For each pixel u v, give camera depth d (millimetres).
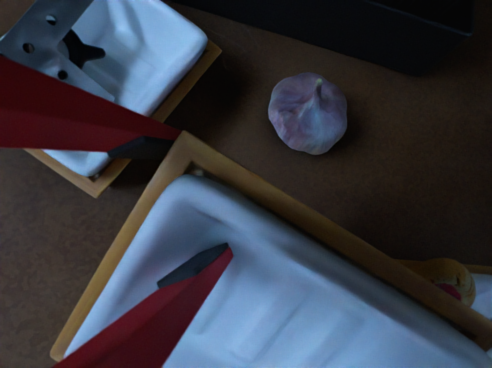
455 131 302
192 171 108
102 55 215
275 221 99
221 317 136
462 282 191
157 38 232
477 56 329
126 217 231
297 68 286
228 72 272
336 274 98
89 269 219
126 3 225
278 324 133
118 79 230
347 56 298
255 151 261
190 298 84
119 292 103
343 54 298
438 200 282
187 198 93
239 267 126
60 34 194
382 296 100
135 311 78
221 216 95
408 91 302
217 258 109
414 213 275
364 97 292
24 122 59
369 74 298
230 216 94
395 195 275
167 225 97
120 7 228
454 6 280
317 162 269
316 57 292
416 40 267
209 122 259
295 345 139
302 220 108
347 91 290
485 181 296
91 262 220
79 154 195
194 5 274
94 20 229
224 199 93
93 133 78
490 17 344
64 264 217
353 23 262
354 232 261
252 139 263
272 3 258
